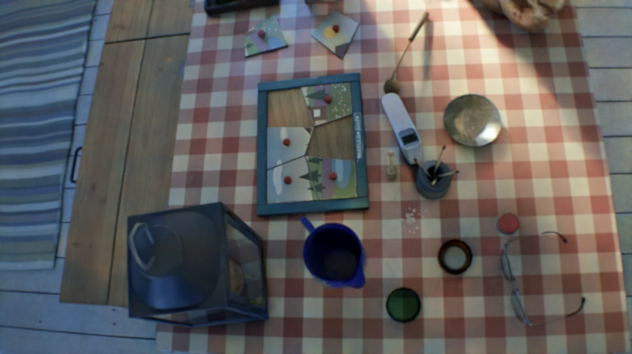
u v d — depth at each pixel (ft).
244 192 3.268
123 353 5.546
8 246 6.181
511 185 3.017
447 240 2.975
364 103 3.336
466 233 2.970
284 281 3.048
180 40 4.958
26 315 5.873
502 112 3.171
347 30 3.513
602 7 5.998
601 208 2.883
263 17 3.683
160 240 2.164
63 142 6.534
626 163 5.340
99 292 4.252
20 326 5.840
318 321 2.943
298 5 3.670
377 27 3.507
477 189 3.042
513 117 3.149
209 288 2.277
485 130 3.143
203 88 3.566
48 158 6.497
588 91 3.125
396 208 3.084
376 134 3.255
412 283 2.929
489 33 3.363
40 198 6.323
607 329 2.666
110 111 4.824
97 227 4.451
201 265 2.272
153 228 2.207
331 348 2.883
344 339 2.888
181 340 3.027
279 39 3.575
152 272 2.141
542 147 3.059
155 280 2.242
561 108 3.118
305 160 3.237
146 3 5.196
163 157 4.566
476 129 3.156
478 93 3.237
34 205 6.310
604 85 5.667
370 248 3.032
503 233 2.915
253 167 3.313
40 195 6.337
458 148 3.142
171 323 2.703
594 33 5.896
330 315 2.943
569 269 2.807
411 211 3.064
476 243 2.943
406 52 3.410
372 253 3.021
